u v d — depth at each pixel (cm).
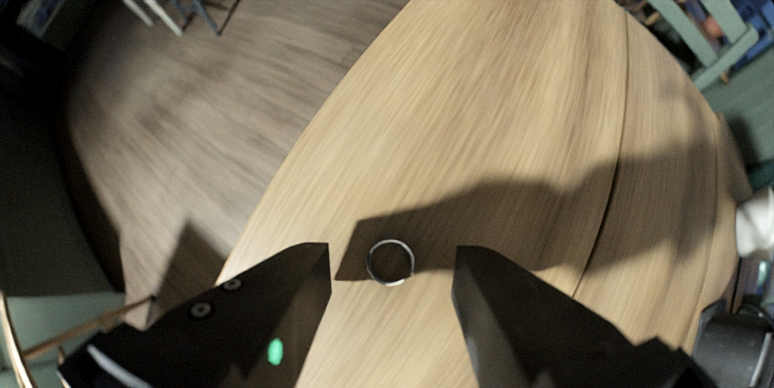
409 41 14.0
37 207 54.0
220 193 90.8
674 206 11.8
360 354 11.4
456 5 14.5
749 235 8.0
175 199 91.3
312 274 8.3
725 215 11.1
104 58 114.7
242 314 5.7
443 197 12.5
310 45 100.1
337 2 104.3
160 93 101.2
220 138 94.6
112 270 87.0
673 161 12.3
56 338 28.4
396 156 12.9
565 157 12.6
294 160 13.0
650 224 11.7
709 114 13.0
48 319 35.3
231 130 94.9
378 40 14.1
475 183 12.5
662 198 11.9
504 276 7.8
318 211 12.6
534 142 12.8
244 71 99.5
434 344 11.4
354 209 12.5
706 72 21.3
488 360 5.7
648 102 13.1
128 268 87.0
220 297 6.3
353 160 12.9
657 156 12.4
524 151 12.7
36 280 34.7
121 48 113.6
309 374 11.3
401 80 13.5
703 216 11.4
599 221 12.0
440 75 13.5
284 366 5.5
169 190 92.0
